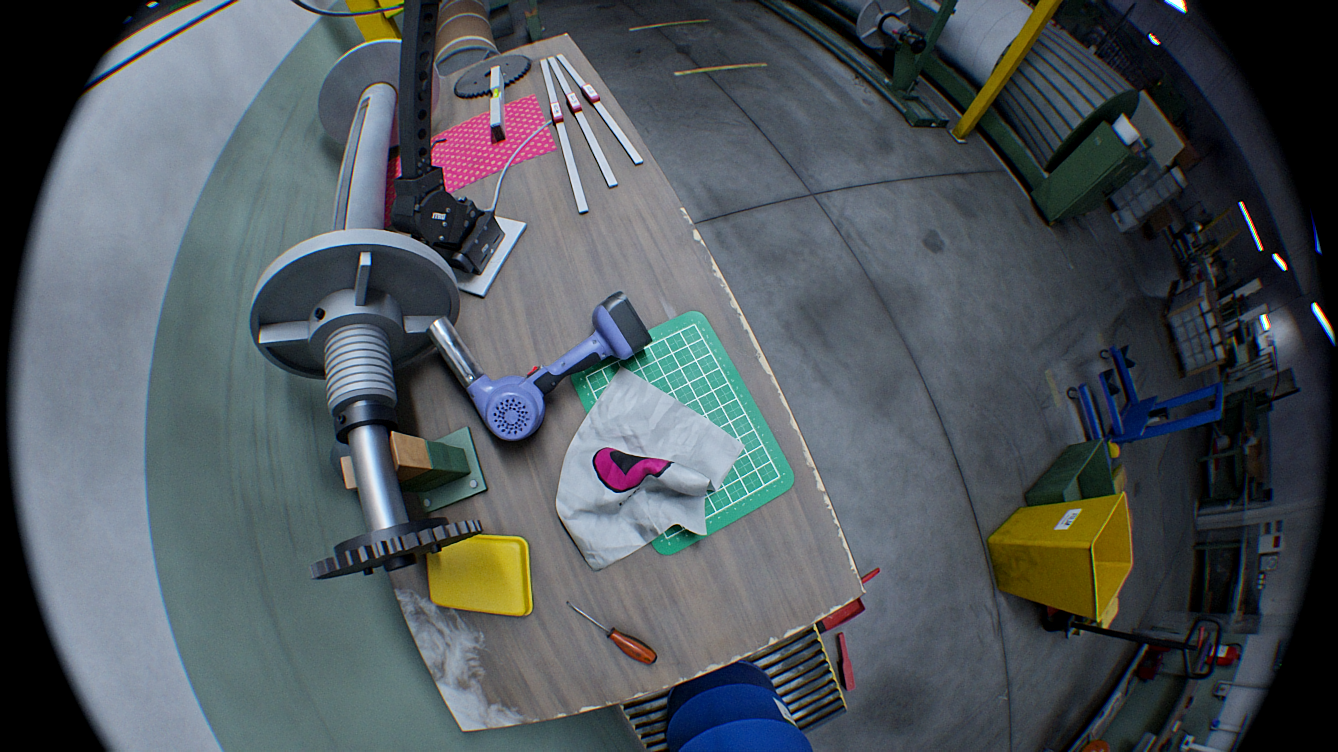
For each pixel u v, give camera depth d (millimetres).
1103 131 897
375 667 339
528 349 557
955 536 1357
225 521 208
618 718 1043
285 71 310
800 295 1582
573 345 560
